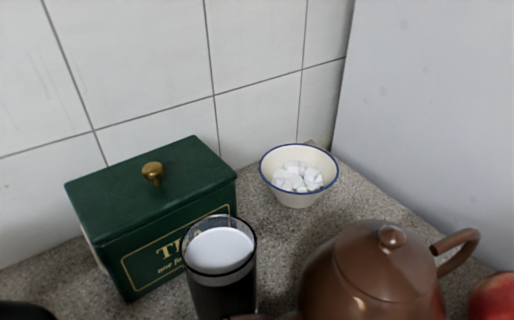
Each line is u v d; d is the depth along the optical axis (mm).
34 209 383
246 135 515
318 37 492
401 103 444
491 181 383
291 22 449
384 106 469
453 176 421
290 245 427
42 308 174
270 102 507
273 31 440
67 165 378
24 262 403
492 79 343
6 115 317
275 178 474
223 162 370
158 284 374
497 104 348
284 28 448
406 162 474
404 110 444
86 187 336
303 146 507
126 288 345
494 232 404
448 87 384
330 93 578
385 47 432
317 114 588
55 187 383
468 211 422
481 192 398
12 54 295
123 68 356
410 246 270
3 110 313
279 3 423
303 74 515
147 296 371
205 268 271
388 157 498
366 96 489
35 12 288
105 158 400
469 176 403
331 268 278
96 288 378
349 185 516
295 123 567
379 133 495
